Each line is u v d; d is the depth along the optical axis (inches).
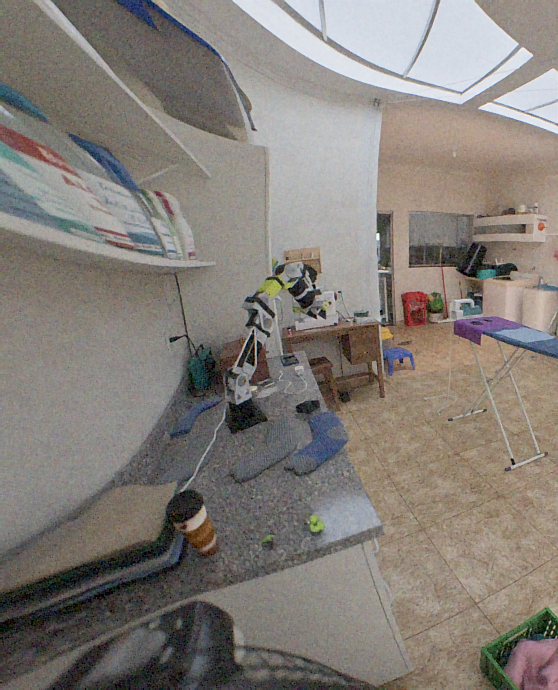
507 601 53.09
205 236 39.21
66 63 21.41
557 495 78.72
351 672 29.92
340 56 65.09
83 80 22.31
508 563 60.57
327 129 79.27
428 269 228.90
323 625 24.26
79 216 17.92
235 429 32.36
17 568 12.78
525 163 176.39
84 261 19.90
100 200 20.06
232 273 45.52
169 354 35.01
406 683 38.56
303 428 34.24
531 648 38.33
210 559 17.34
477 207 226.60
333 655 26.81
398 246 208.66
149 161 31.15
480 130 119.72
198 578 15.69
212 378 46.39
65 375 18.64
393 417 109.87
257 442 31.10
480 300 237.80
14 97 19.89
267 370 46.29
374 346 112.41
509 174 198.82
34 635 12.98
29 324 18.19
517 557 61.92
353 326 103.86
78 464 17.67
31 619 13.54
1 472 15.10
